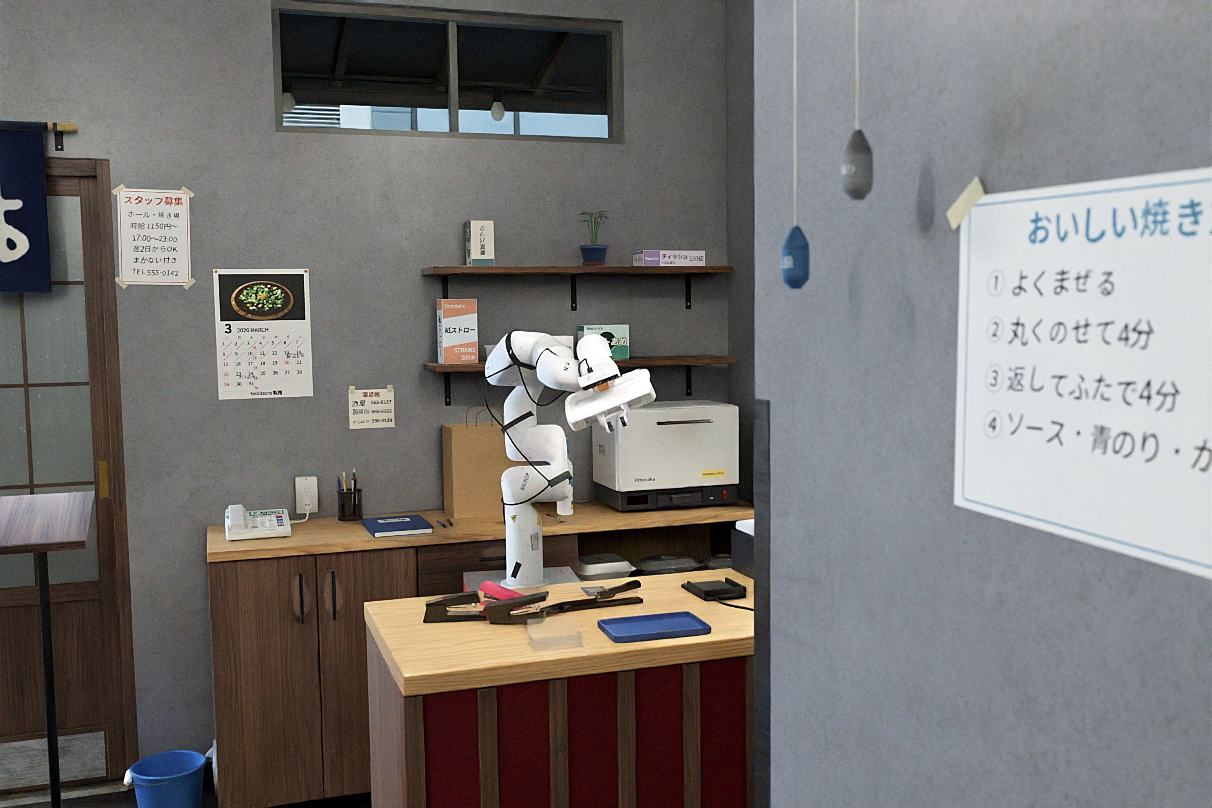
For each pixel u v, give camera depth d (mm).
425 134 3944
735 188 4204
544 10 3999
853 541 938
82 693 3771
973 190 770
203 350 3724
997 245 750
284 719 3467
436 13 3926
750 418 4163
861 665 934
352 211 3842
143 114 3614
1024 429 732
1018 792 755
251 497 3807
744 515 3895
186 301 3696
